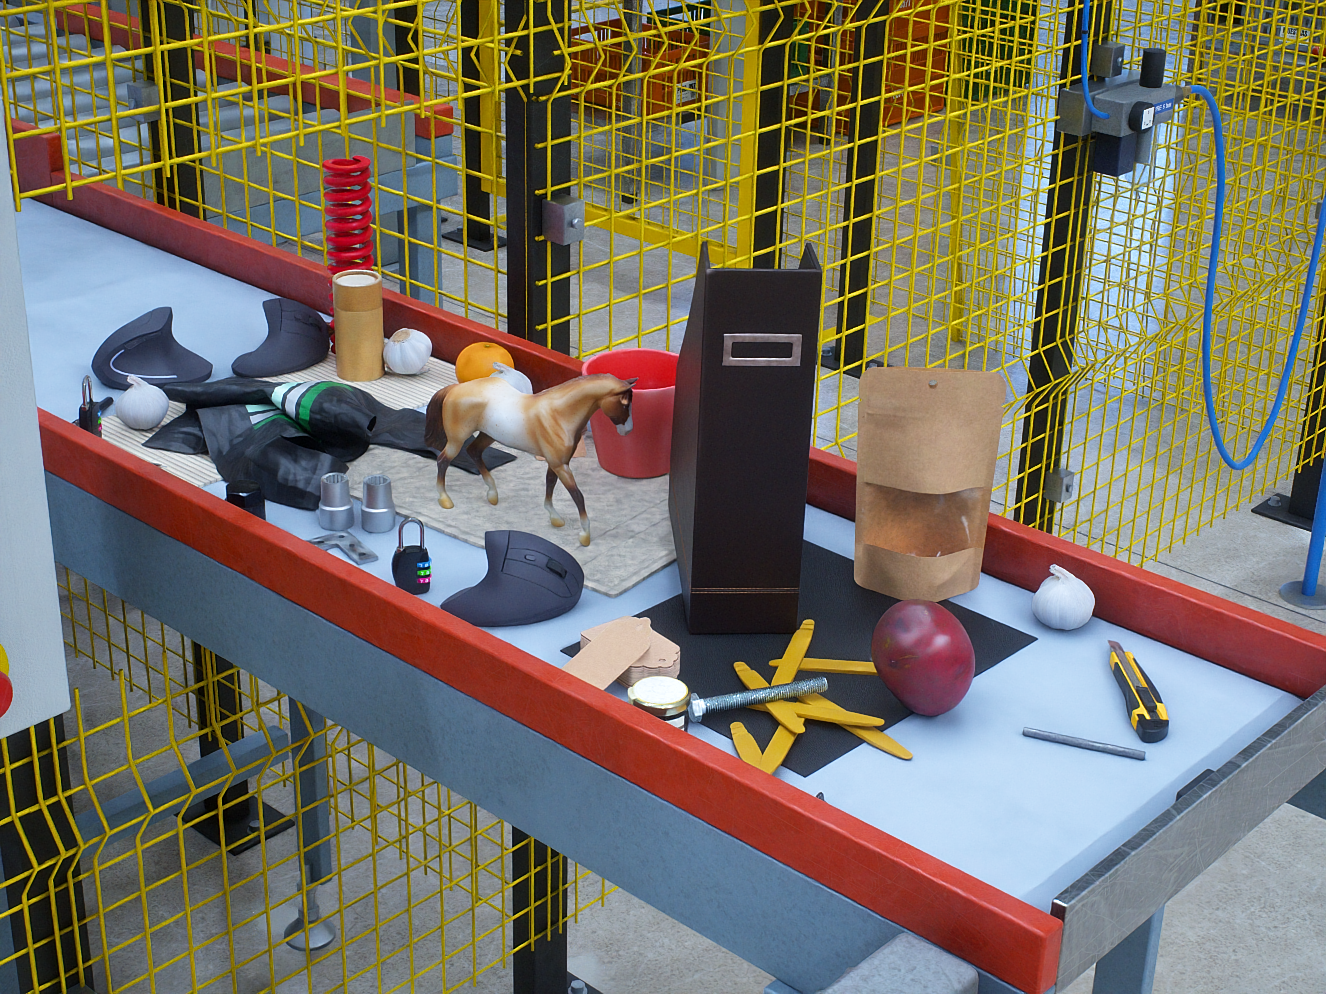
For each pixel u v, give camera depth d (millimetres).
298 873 2921
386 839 2722
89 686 3373
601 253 5447
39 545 1429
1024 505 3193
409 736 1649
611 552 1789
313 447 1947
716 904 1449
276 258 2360
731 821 1411
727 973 2741
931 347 4874
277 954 2755
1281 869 2986
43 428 1910
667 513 1863
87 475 1880
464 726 1593
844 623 1687
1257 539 3975
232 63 4067
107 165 3513
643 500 1887
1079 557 1711
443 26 7860
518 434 1778
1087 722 1558
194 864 2072
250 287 2395
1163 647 1666
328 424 1945
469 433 1808
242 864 2937
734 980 2728
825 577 1761
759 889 1413
